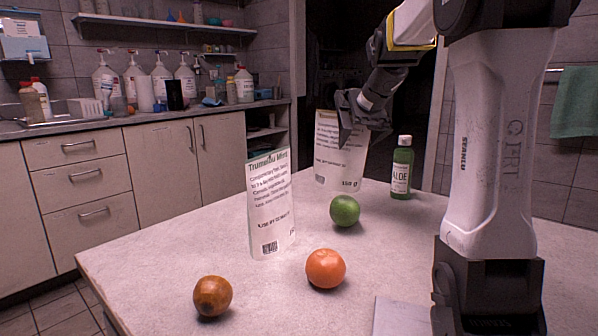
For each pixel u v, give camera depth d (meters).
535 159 1.605
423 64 7.551
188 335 0.396
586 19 1.366
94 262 0.559
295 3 2.439
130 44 2.222
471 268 0.265
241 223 0.689
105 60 2.126
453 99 1.809
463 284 0.272
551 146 1.548
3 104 1.780
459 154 0.292
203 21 2.597
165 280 0.504
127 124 1.762
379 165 3.724
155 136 1.873
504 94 0.248
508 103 0.248
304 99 2.726
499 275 0.272
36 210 1.509
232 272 0.520
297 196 0.830
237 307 0.442
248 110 3.091
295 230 0.652
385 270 0.514
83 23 1.997
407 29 0.414
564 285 0.467
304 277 0.502
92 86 2.098
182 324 0.414
